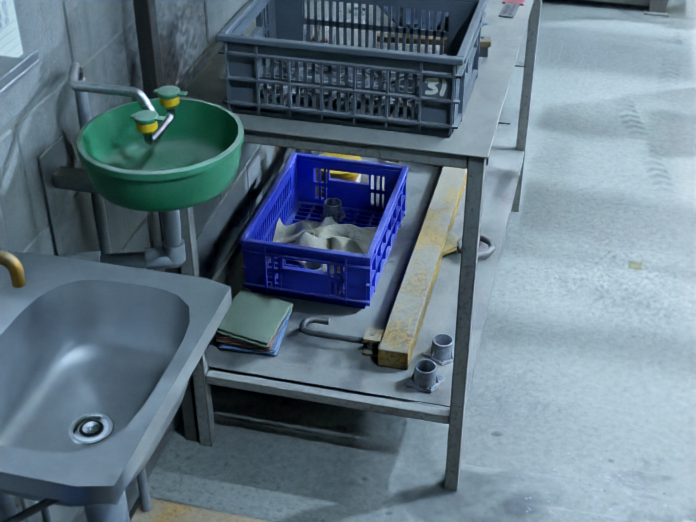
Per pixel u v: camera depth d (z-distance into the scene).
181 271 2.172
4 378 1.461
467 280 2.010
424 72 1.834
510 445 2.453
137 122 1.565
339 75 1.886
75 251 1.841
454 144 1.885
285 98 2.023
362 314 2.507
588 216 3.289
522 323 2.837
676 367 2.686
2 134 1.574
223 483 2.353
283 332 2.439
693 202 3.360
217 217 2.574
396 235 2.794
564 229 3.227
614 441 2.464
